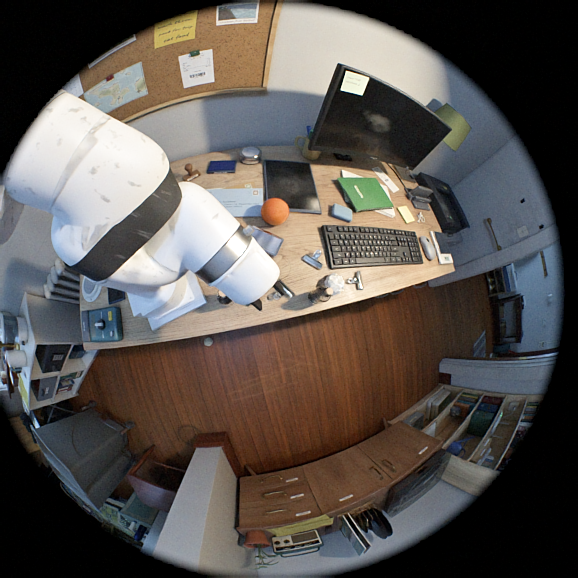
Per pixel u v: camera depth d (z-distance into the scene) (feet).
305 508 1.437
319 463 2.692
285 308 1.534
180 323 1.414
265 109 1.339
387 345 4.140
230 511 1.406
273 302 1.532
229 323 1.462
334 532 0.977
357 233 1.687
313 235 1.686
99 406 2.901
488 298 5.433
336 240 1.624
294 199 1.708
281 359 3.820
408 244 1.766
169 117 1.098
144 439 2.963
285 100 1.230
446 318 4.587
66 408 2.190
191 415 3.340
